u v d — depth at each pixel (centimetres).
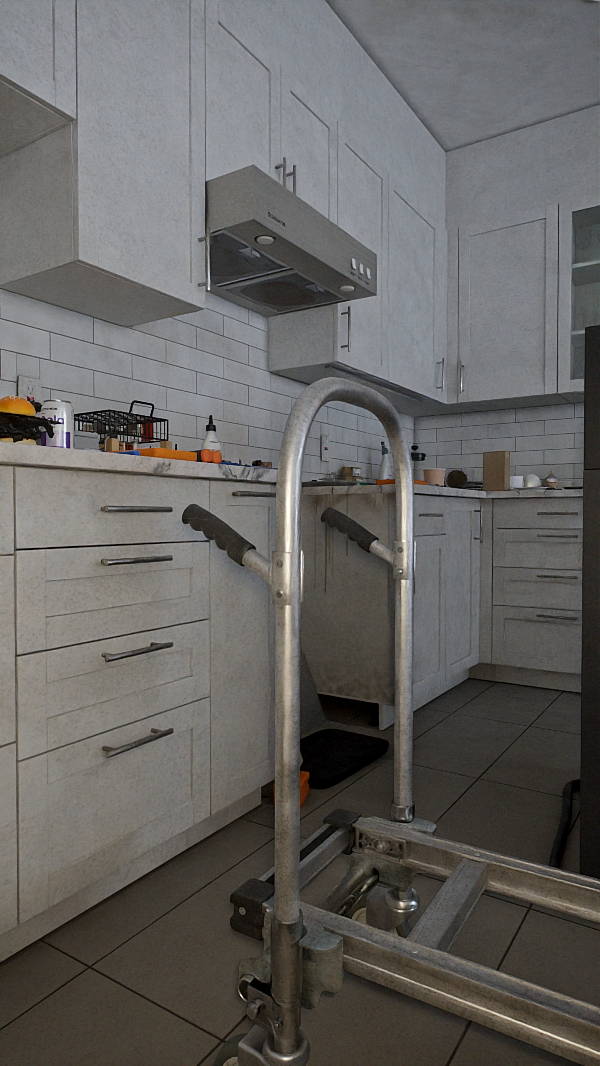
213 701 156.2
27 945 124.0
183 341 232.6
